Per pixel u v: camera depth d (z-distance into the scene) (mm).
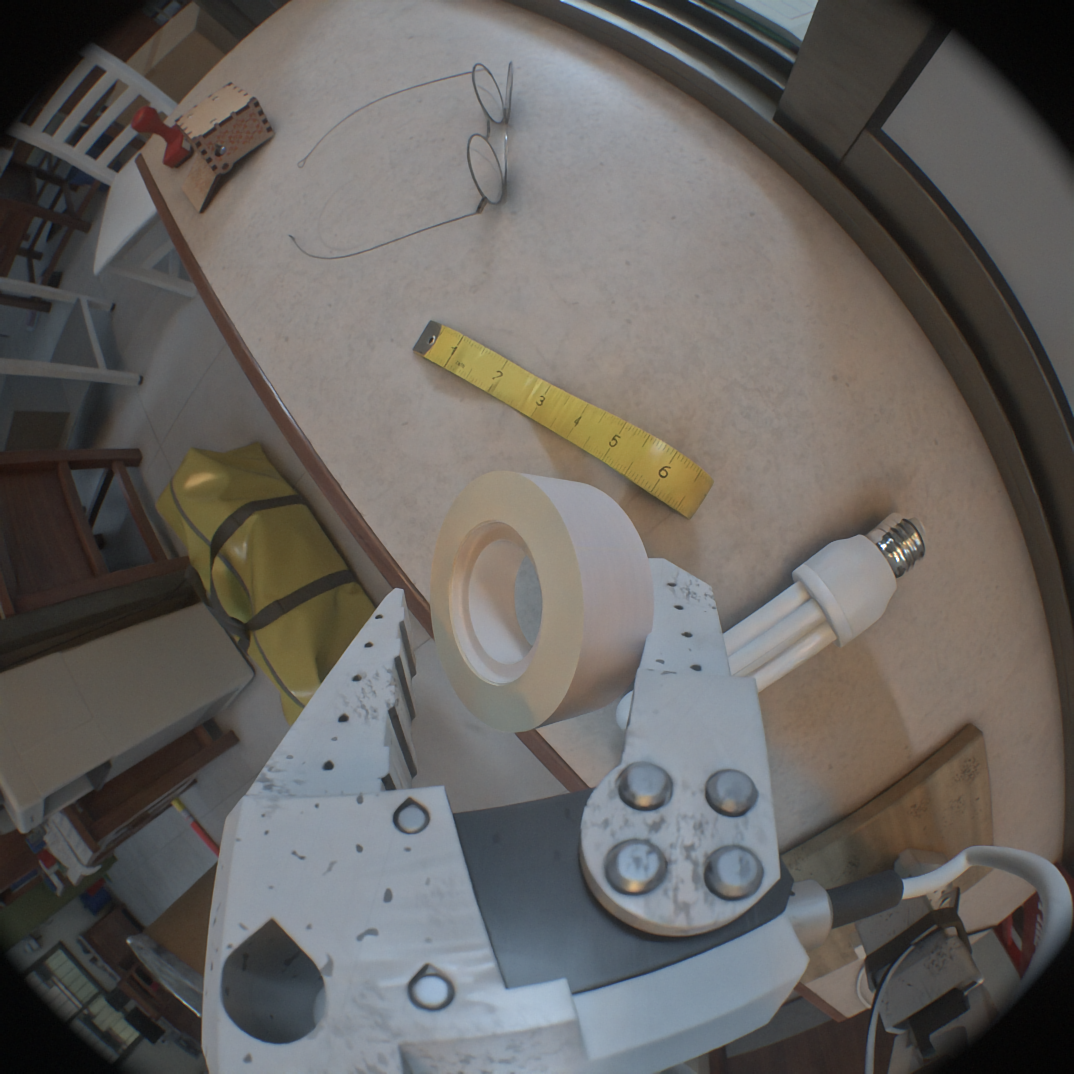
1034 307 88
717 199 169
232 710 1436
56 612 746
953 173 82
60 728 644
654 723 52
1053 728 159
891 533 151
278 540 1011
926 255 127
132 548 1445
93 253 1341
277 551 1001
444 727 1258
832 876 190
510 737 1224
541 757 225
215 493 953
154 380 1311
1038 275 76
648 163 171
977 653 172
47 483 927
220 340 1227
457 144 185
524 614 215
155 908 2238
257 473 1090
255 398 1226
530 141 179
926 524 172
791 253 167
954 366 150
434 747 1276
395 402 212
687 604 93
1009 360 117
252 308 220
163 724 938
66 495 981
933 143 79
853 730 193
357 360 213
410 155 190
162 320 1273
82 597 846
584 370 194
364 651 83
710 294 178
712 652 77
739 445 187
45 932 1640
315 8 175
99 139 1099
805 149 134
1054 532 135
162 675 1027
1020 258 80
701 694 56
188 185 212
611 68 162
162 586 1136
